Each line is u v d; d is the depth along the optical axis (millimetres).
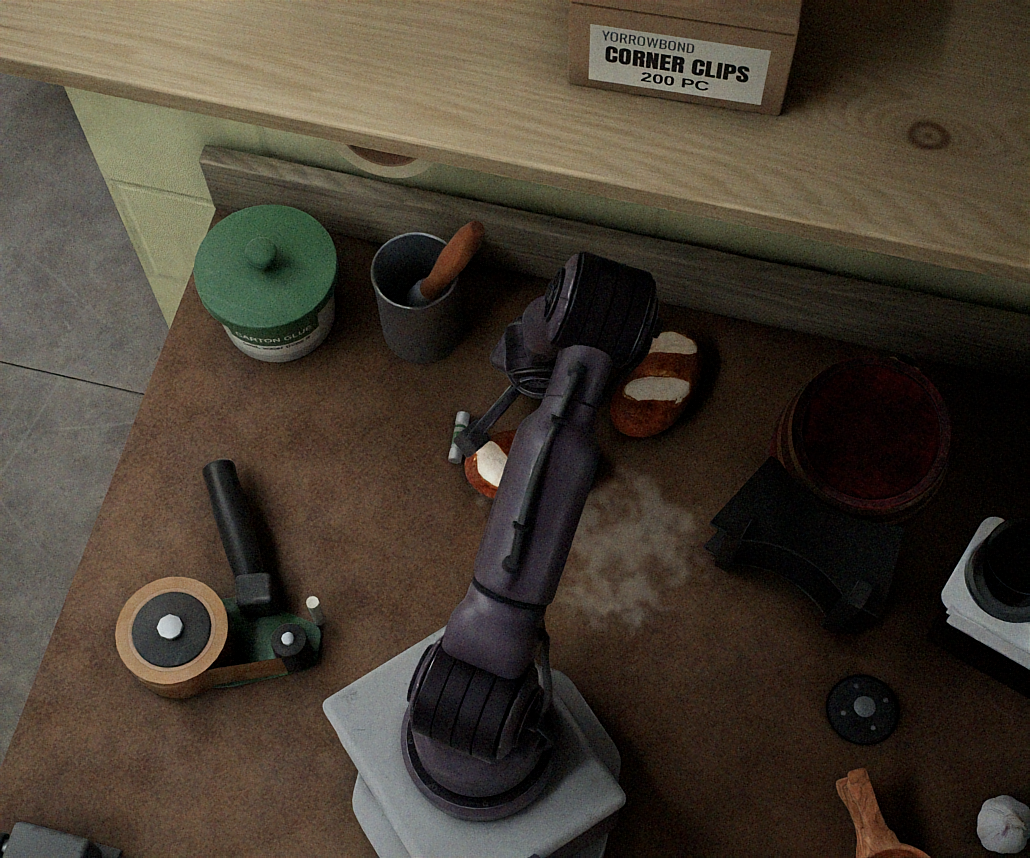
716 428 1664
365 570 1609
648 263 1658
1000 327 1604
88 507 2578
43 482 2596
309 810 1515
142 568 1613
